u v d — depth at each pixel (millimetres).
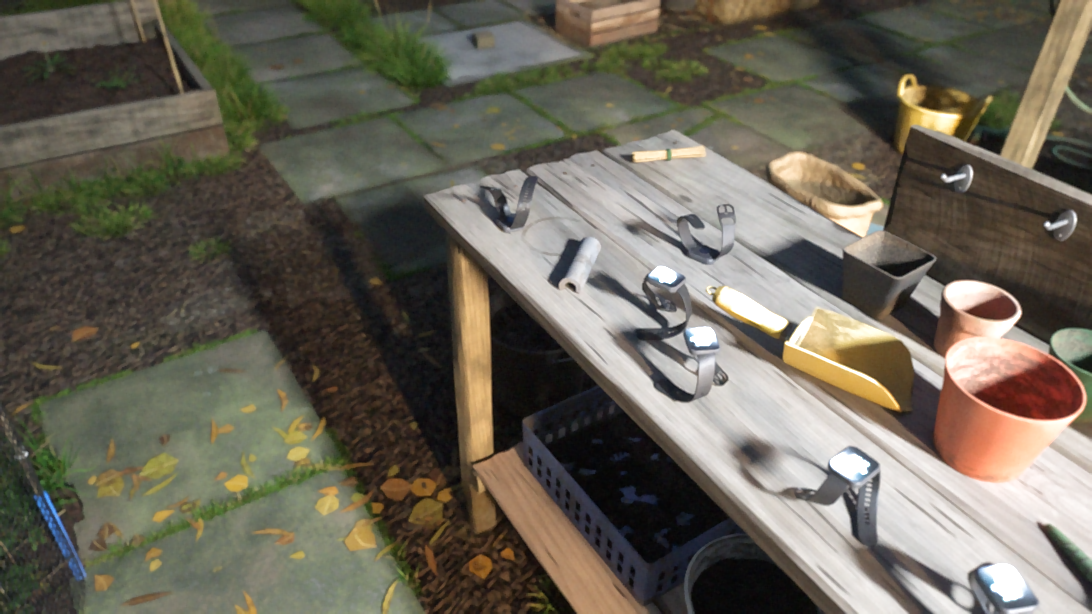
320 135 3421
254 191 3013
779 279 1138
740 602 1210
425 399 2112
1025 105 2783
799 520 794
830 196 2513
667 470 1599
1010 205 1014
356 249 2695
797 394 943
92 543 1721
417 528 1774
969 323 947
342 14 4576
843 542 774
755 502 810
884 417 916
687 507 1528
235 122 3482
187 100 3054
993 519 799
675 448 886
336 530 1765
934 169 1091
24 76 3349
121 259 2623
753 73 4126
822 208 2279
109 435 1983
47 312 2386
